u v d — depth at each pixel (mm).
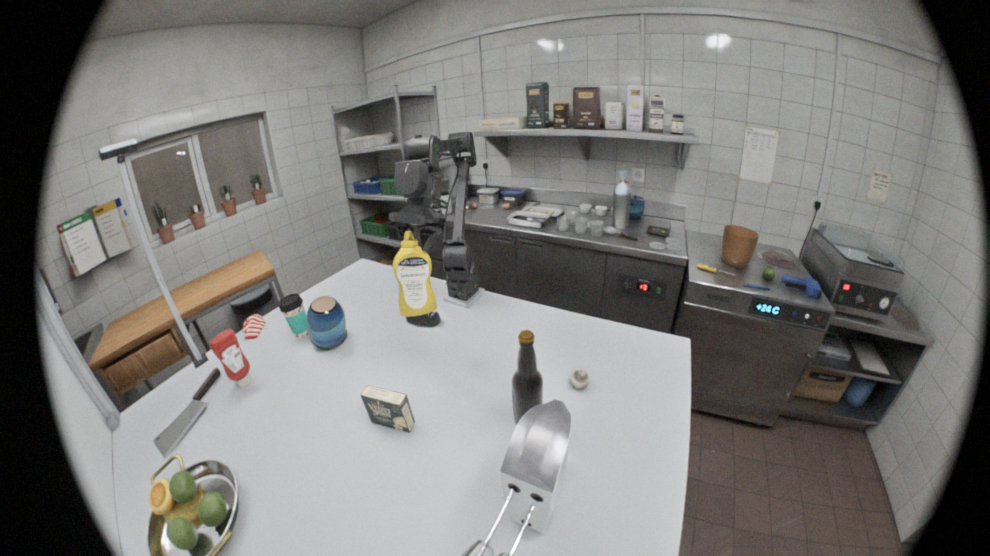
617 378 730
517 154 2212
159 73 1069
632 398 669
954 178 598
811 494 948
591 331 903
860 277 918
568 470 529
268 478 474
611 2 1474
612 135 1526
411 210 680
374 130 2846
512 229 1775
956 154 566
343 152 2519
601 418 630
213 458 480
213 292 1080
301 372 770
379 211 3171
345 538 401
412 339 910
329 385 733
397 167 612
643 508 442
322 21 1993
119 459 376
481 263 2028
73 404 297
